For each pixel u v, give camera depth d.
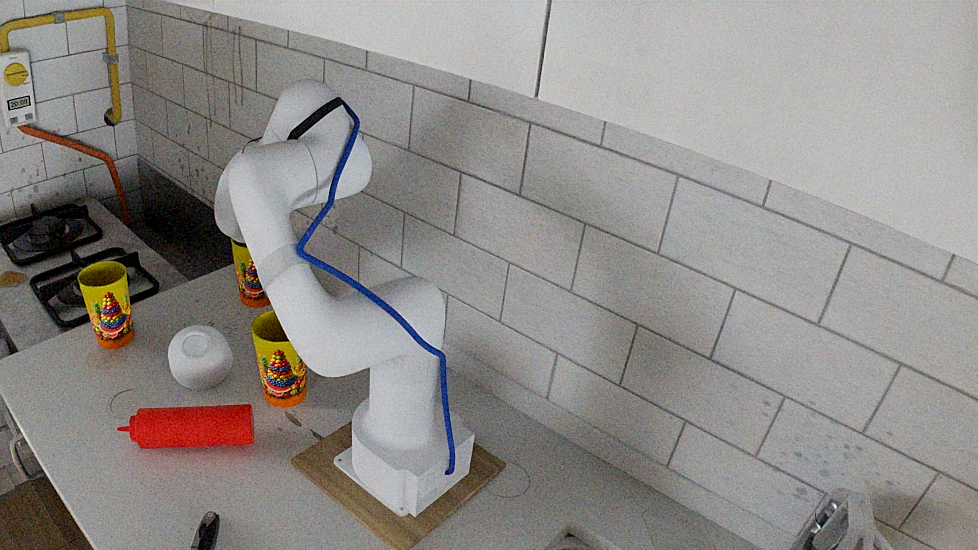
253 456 0.821
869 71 0.269
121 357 0.951
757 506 0.751
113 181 1.536
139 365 0.942
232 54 1.157
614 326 0.809
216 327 1.054
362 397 0.952
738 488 0.762
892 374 0.593
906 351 0.577
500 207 0.865
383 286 0.685
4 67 1.137
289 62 1.052
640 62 0.345
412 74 0.885
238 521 0.725
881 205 0.285
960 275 0.521
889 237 0.558
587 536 0.786
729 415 0.740
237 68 1.160
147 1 1.322
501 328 0.938
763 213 0.638
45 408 0.825
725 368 0.725
